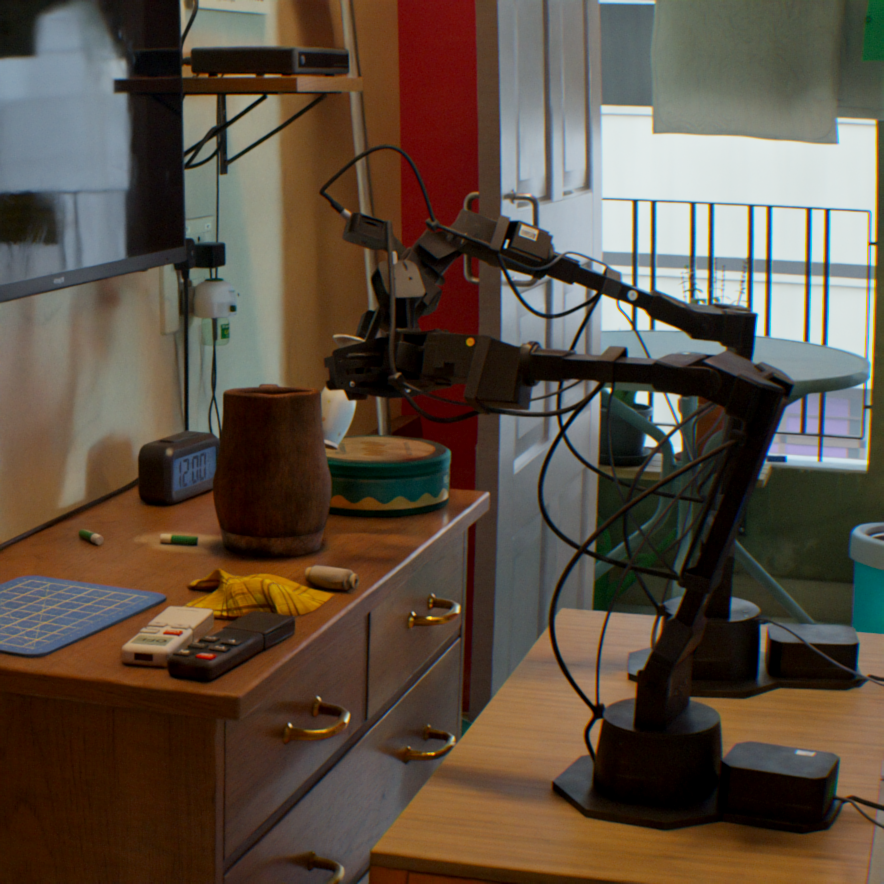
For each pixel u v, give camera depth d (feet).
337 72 8.365
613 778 5.959
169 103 7.689
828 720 6.627
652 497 15.290
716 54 13.037
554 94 9.863
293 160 9.809
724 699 6.951
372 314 7.202
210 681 5.407
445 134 11.389
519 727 6.786
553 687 7.221
